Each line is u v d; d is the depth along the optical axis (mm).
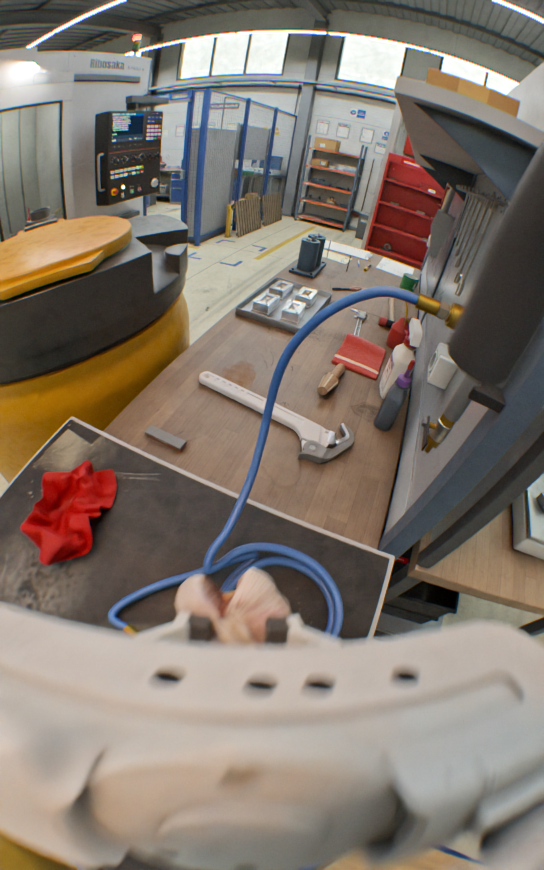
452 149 425
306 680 74
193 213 3723
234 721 58
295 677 76
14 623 76
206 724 56
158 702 59
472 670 68
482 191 627
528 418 307
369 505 705
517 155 194
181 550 475
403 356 828
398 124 2448
